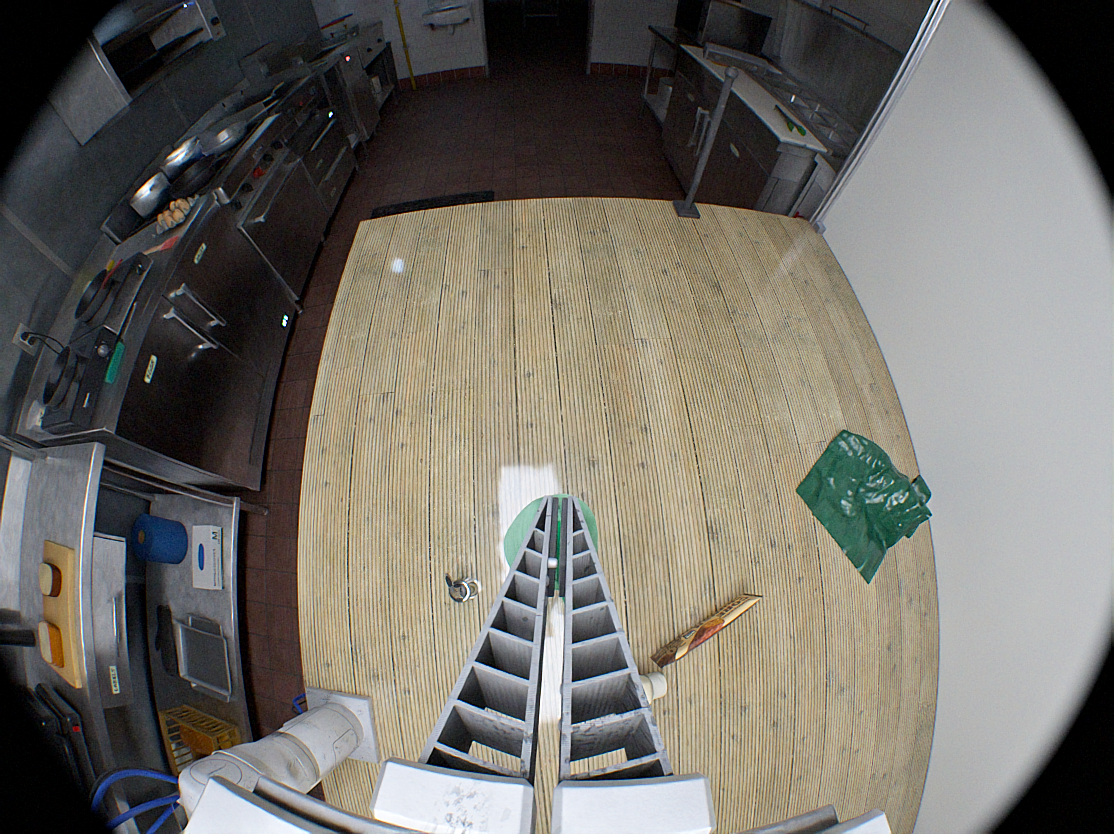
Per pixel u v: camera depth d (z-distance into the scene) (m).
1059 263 0.190
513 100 2.572
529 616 0.081
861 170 0.609
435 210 0.815
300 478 1.405
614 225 0.793
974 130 0.260
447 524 0.561
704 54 0.439
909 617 0.478
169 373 0.780
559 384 0.647
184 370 0.848
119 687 0.378
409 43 2.306
